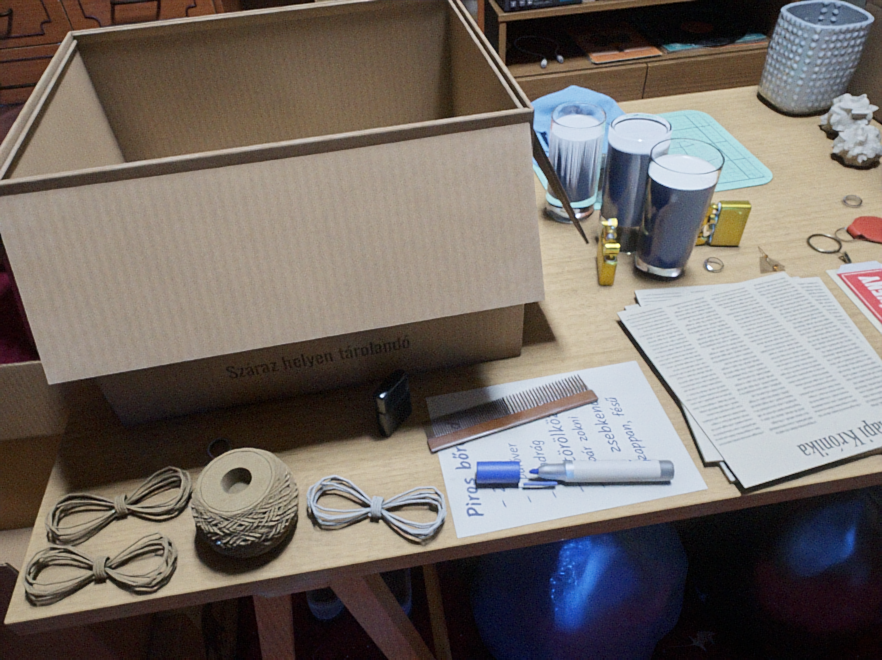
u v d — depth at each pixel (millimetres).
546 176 613
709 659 1150
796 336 641
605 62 1936
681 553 956
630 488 540
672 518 540
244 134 751
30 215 448
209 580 502
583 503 532
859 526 925
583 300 710
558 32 2124
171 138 737
